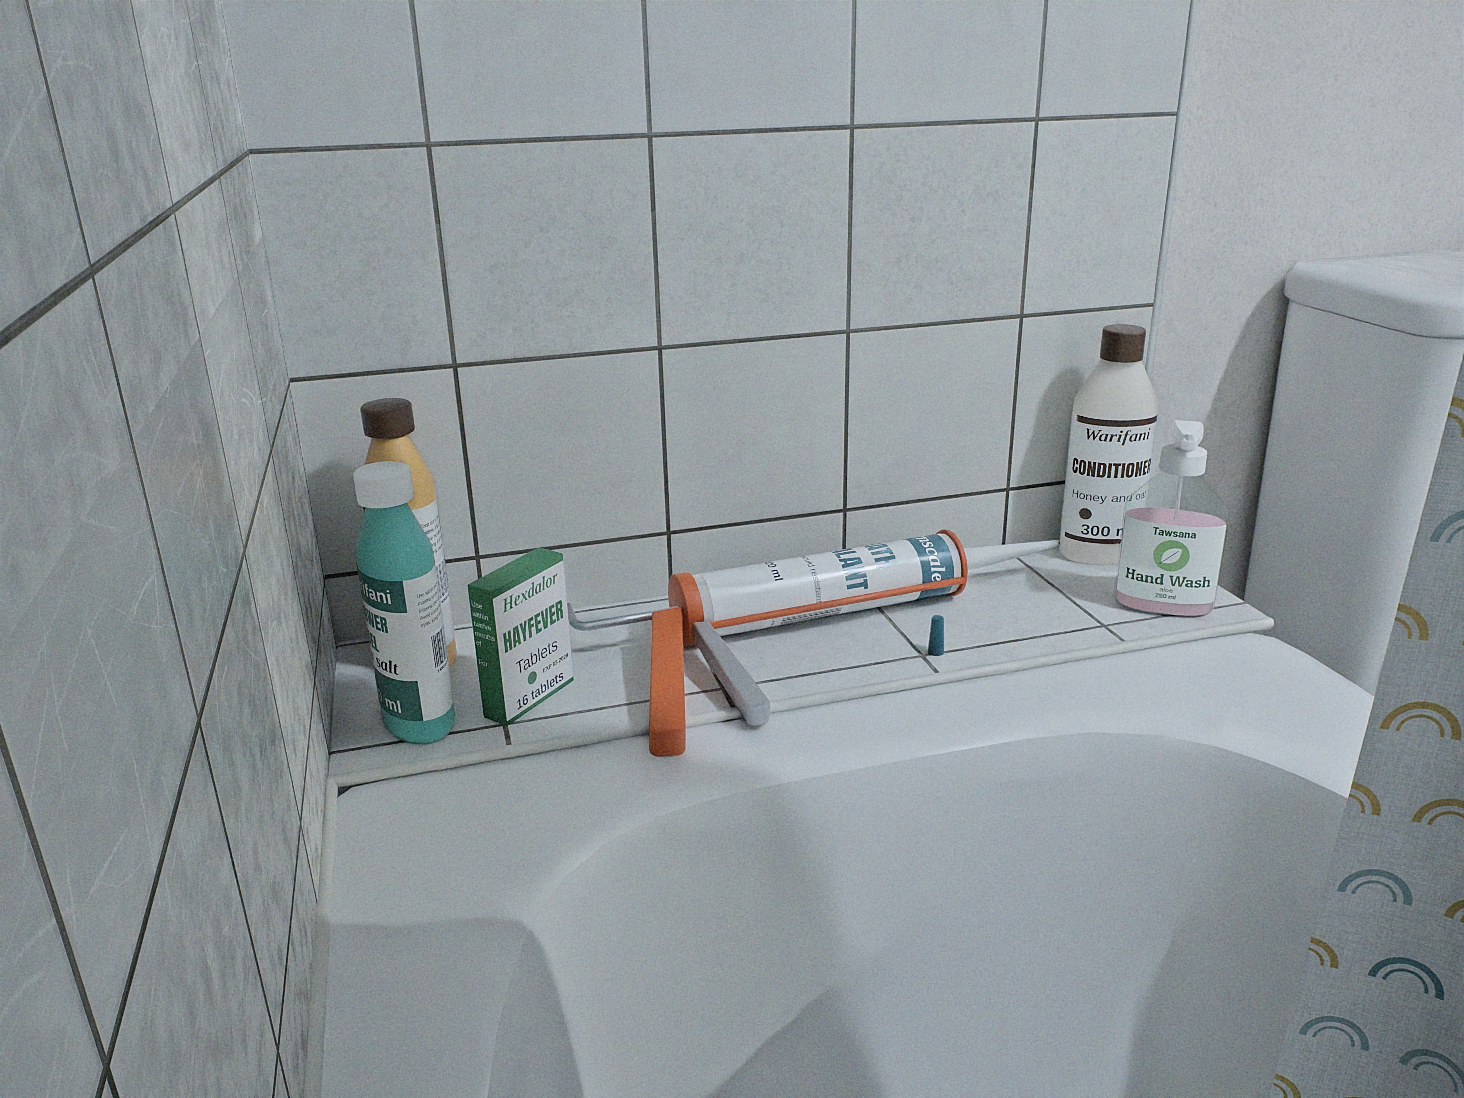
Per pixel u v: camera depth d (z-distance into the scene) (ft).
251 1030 1.349
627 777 2.357
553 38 2.523
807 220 2.835
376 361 2.678
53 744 0.828
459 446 2.808
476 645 2.482
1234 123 3.083
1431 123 3.253
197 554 1.398
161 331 1.362
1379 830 1.918
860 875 2.441
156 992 0.997
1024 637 2.851
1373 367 2.982
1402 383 2.904
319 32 2.396
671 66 2.613
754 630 2.915
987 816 2.492
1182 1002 2.602
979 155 2.895
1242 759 2.421
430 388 2.736
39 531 0.857
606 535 3.004
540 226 2.665
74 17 1.154
